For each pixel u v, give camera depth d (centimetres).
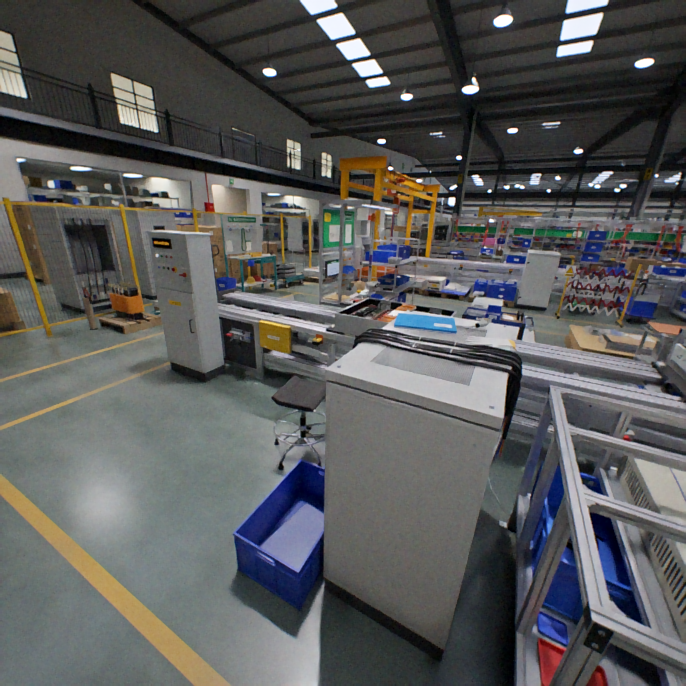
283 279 929.0
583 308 642.8
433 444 103.3
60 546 175.3
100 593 154.5
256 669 130.4
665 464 114.6
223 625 144.1
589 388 217.0
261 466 237.0
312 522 193.2
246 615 148.0
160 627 142.5
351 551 139.6
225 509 201.2
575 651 70.0
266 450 253.6
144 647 135.8
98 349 428.6
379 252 527.2
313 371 331.7
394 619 139.7
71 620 143.9
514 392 118.7
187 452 248.3
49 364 382.0
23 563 166.3
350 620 147.5
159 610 148.7
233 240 725.8
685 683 84.1
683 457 113.8
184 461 239.2
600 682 108.6
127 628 141.8
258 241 796.3
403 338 148.8
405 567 126.6
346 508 132.6
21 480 217.2
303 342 354.1
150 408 302.8
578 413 223.9
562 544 102.8
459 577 114.9
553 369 418.0
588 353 280.6
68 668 128.8
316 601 154.4
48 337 463.0
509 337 155.4
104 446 251.5
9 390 324.3
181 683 125.8
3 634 138.3
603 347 417.6
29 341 446.5
